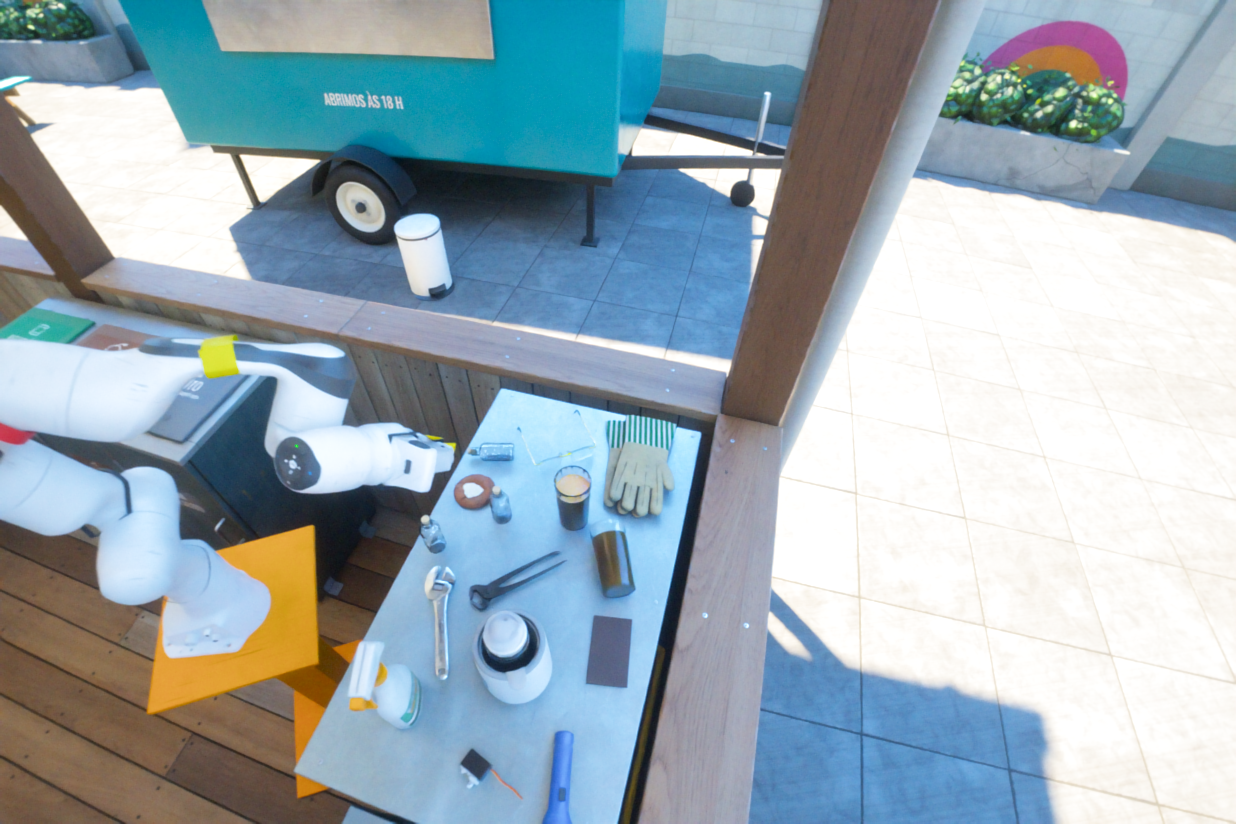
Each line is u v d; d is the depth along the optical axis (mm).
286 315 1462
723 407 1244
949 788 1559
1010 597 1997
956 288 3476
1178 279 3753
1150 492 2358
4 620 1789
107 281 1572
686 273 3440
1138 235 4225
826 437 2537
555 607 952
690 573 983
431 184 4252
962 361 2960
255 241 3633
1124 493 2351
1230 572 2075
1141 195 4848
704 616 926
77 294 1655
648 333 3014
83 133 5189
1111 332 3228
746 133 5254
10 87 5025
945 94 815
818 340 1228
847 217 846
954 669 1809
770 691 1761
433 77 2839
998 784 1564
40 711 1597
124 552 737
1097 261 3859
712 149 4911
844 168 792
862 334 3085
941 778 1578
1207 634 1891
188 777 1509
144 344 586
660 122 4016
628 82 2890
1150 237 4215
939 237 3957
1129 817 1493
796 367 1099
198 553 881
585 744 802
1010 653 1847
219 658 998
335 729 798
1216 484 2401
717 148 4934
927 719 1698
